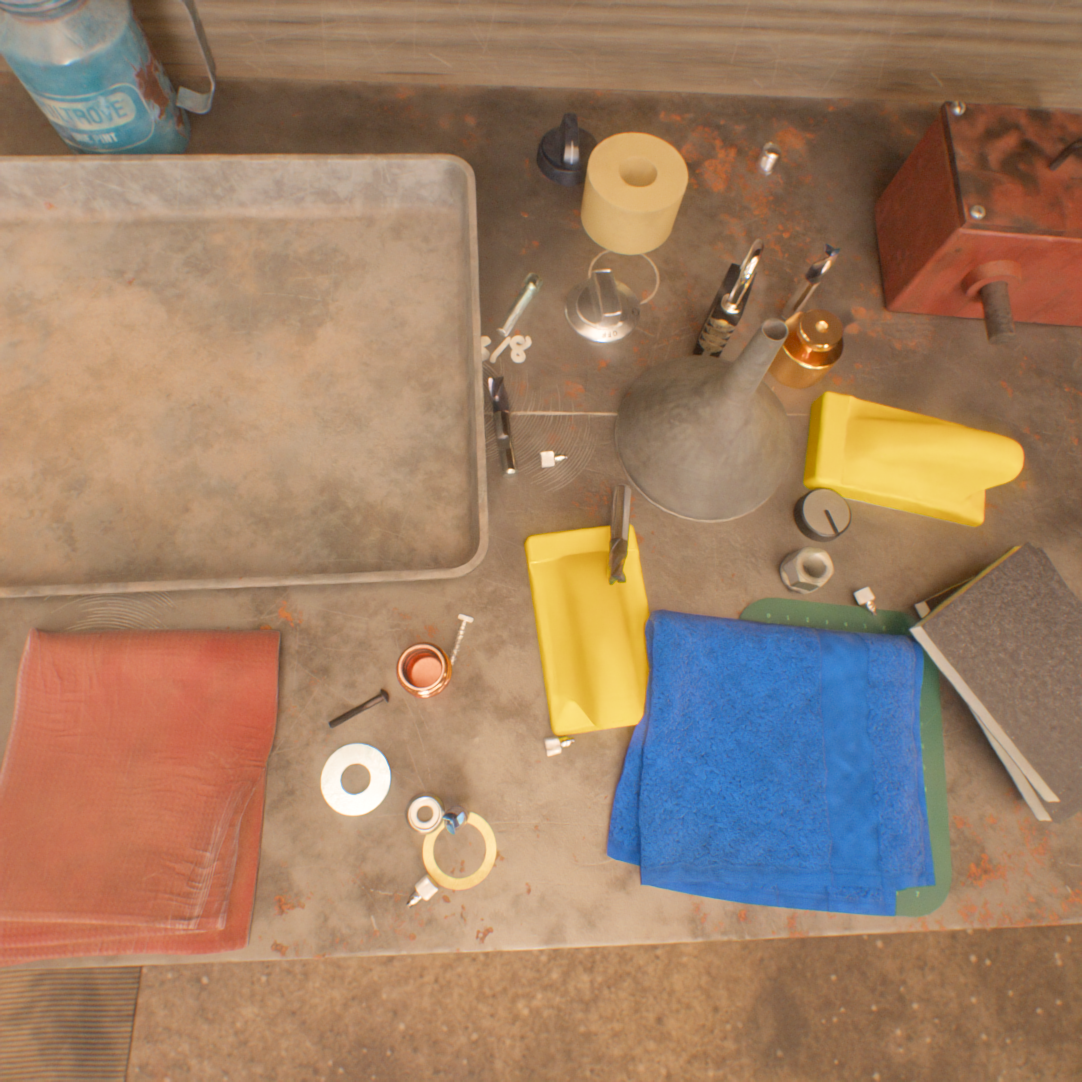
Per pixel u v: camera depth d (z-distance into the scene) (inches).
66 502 17.59
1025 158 17.88
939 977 47.29
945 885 16.02
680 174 19.70
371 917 15.25
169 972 44.81
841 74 22.39
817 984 46.74
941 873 16.09
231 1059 43.59
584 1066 44.57
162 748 15.78
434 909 15.37
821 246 21.42
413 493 18.20
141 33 18.24
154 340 19.10
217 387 18.78
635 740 16.00
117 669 15.92
